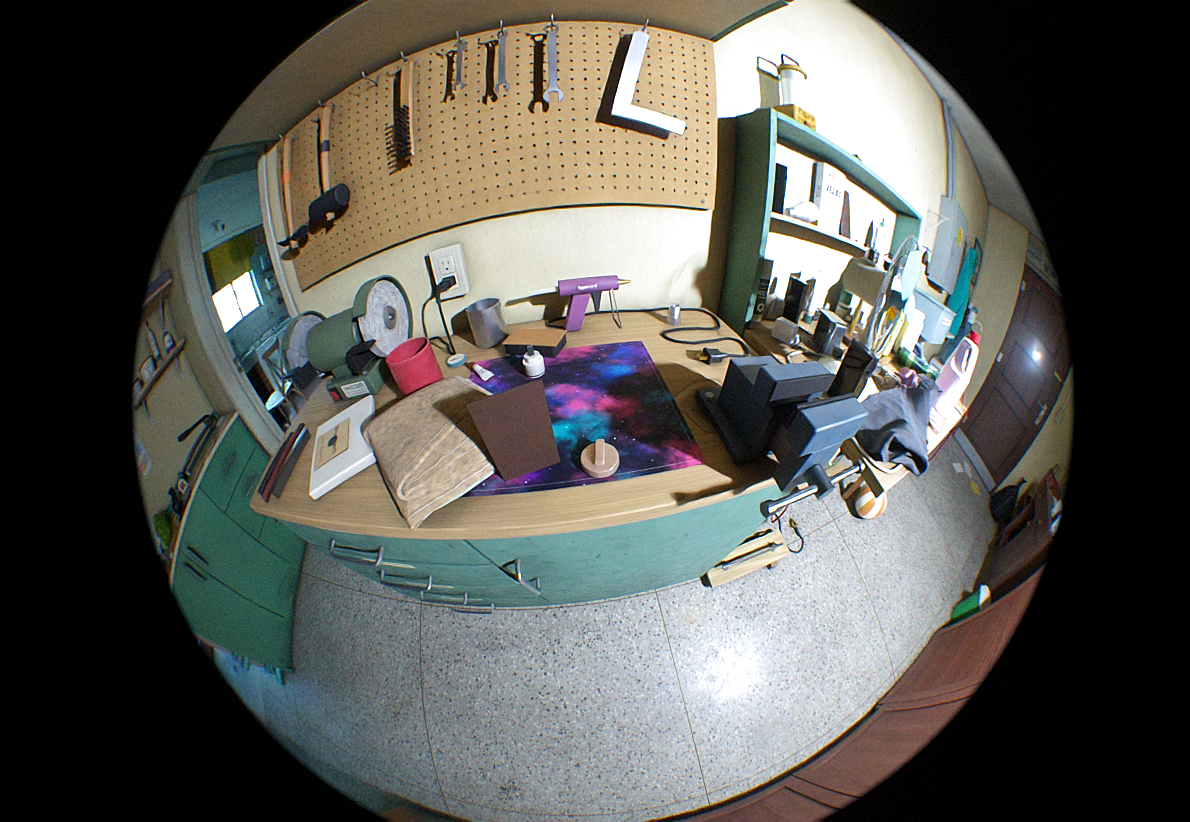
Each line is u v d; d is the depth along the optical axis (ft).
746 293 1.765
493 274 1.748
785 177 1.200
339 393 1.322
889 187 0.963
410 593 2.033
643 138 1.194
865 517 2.889
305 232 0.855
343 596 2.260
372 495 0.883
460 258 1.530
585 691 1.936
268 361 3.283
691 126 1.129
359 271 1.406
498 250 1.640
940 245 1.453
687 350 1.646
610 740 1.394
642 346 1.675
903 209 1.195
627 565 1.623
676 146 1.240
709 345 1.695
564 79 0.835
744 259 1.677
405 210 1.206
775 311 1.995
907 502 3.009
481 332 1.666
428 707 1.397
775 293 2.143
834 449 0.704
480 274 1.725
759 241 1.455
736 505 1.241
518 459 0.932
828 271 2.002
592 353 1.625
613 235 1.712
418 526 0.764
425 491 0.758
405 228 1.290
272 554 1.639
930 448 0.879
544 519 0.867
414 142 0.853
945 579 1.396
